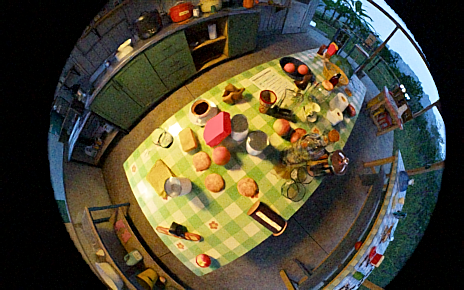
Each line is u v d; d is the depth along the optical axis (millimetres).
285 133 503
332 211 1154
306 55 811
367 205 776
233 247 401
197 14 715
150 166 465
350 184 1270
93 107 472
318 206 1170
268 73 671
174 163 483
